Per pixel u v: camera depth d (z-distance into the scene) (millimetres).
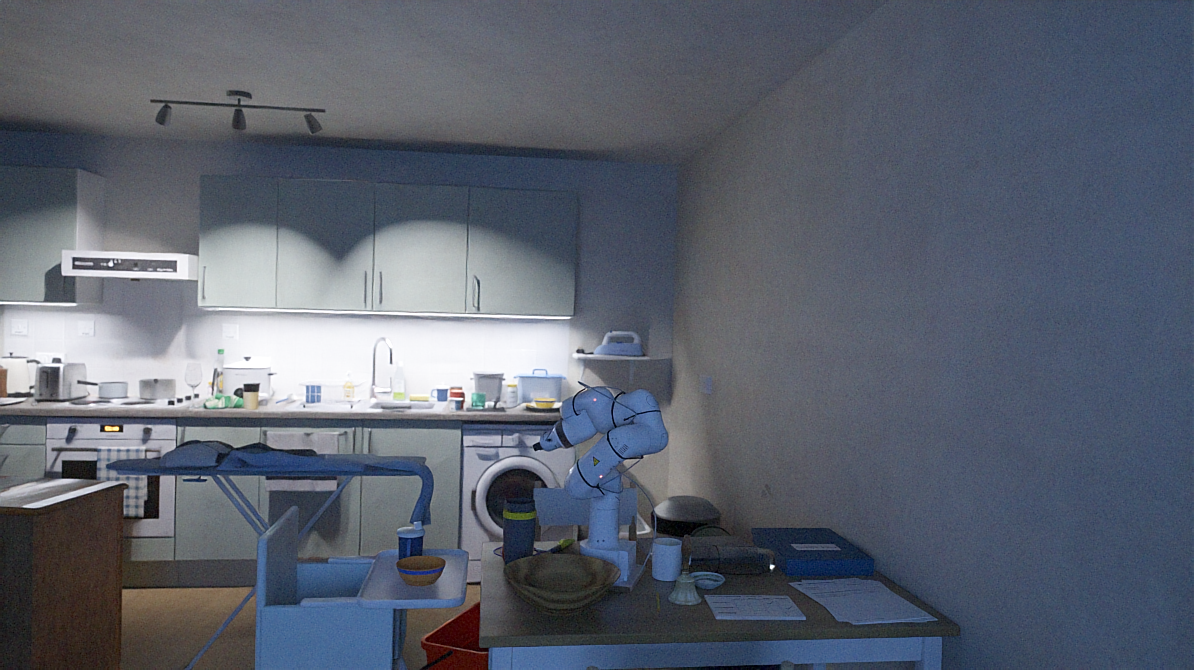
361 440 4278
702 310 4373
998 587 1810
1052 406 1652
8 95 3772
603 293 5008
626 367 5035
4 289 4284
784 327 3157
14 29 2847
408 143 4613
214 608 3951
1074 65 1613
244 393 4219
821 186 2836
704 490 4244
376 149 4811
